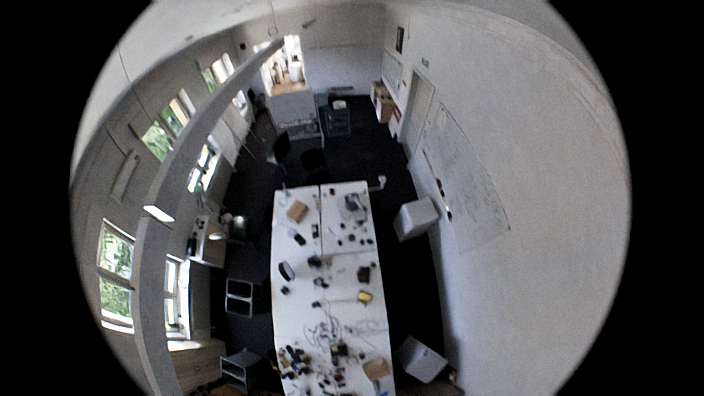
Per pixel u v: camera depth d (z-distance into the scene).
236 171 4.254
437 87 2.139
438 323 2.463
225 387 1.300
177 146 0.278
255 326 2.475
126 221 0.975
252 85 4.741
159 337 0.111
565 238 0.547
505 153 1.197
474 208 1.781
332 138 4.663
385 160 4.239
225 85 0.428
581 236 0.383
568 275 0.444
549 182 0.720
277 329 1.928
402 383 1.908
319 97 5.041
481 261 1.642
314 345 1.834
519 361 0.574
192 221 2.606
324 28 3.438
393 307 2.026
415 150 3.492
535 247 0.868
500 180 1.324
